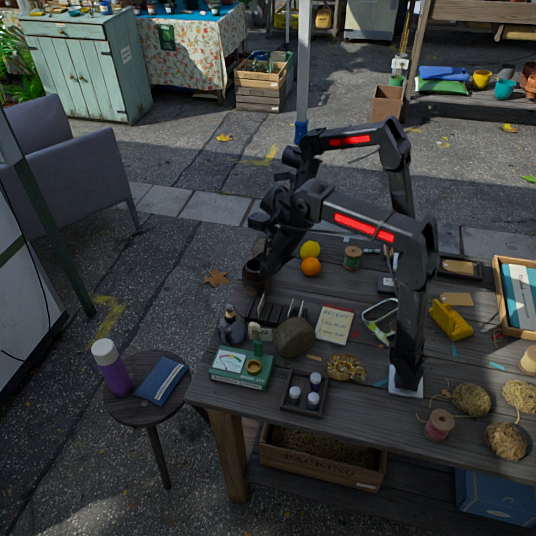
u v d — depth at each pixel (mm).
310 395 1008
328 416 1028
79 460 1771
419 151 3511
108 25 3367
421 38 3374
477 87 3803
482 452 961
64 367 2093
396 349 976
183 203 3054
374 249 1432
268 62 4030
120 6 3539
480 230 2784
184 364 1524
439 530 1354
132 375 1515
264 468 1498
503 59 4979
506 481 1335
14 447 1815
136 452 1791
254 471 1492
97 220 2926
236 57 4382
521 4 3095
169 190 3174
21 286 1848
